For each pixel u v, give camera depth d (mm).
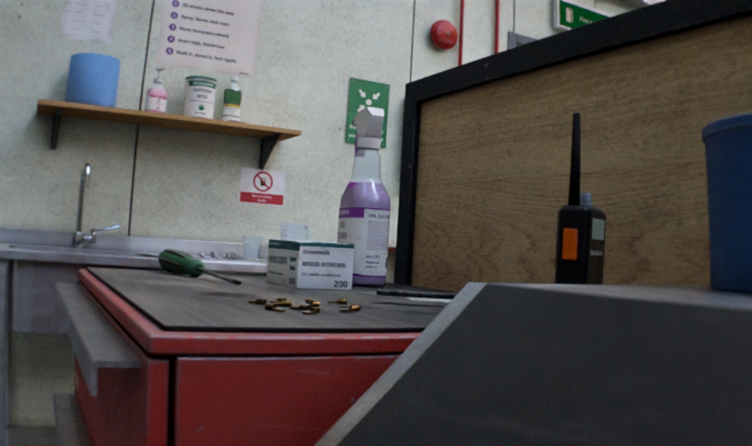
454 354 319
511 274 954
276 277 887
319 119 2956
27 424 2346
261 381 428
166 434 401
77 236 2387
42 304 1915
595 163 828
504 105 997
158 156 2626
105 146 2526
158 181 2624
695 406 202
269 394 430
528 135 945
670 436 199
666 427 203
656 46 749
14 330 1874
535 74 940
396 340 475
